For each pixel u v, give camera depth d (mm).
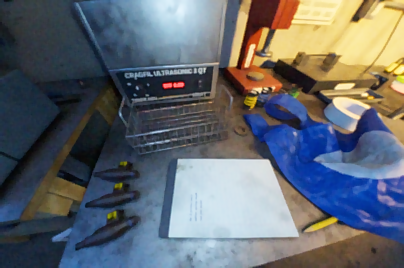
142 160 245
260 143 276
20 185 208
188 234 164
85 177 694
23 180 214
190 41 245
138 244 162
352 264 756
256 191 201
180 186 205
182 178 214
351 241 834
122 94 308
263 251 158
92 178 220
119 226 160
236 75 438
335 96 401
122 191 192
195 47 255
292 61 493
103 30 208
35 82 468
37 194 206
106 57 240
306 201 198
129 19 203
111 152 257
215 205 187
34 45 382
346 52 593
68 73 469
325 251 804
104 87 450
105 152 256
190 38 241
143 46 238
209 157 251
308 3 417
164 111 347
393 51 622
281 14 276
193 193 198
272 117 335
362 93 433
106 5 185
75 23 365
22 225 559
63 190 272
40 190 212
